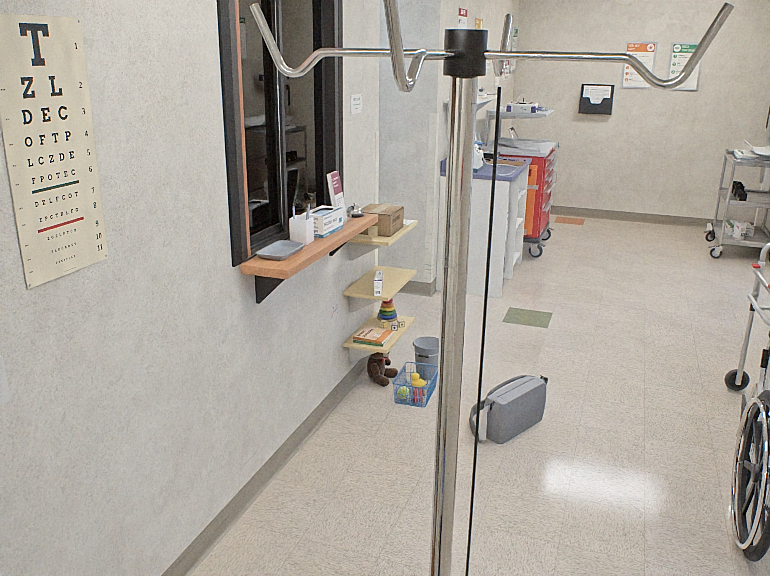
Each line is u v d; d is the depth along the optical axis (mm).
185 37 2033
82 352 1789
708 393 3734
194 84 2104
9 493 1613
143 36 1861
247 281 2557
